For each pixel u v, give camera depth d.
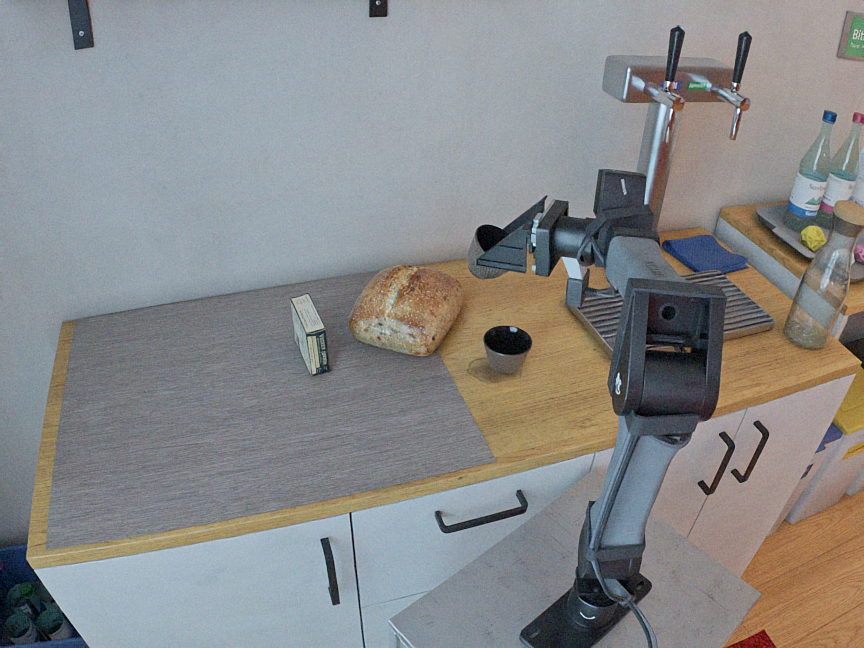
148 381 1.039
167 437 0.943
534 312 1.242
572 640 0.759
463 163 1.261
